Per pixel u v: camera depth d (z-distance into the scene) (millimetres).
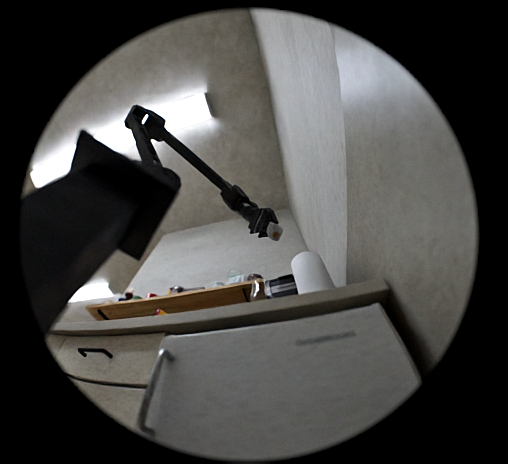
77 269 188
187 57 1568
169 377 348
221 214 2378
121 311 1226
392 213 357
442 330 253
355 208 526
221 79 1672
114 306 1203
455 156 186
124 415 312
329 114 540
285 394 285
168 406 301
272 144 1970
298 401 271
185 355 382
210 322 464
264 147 1986
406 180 295
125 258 2745
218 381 325
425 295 296
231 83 1690
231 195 784
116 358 436
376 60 265
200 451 231
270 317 451
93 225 210
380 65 262
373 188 408
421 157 249
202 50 1541
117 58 1519
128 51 1496
